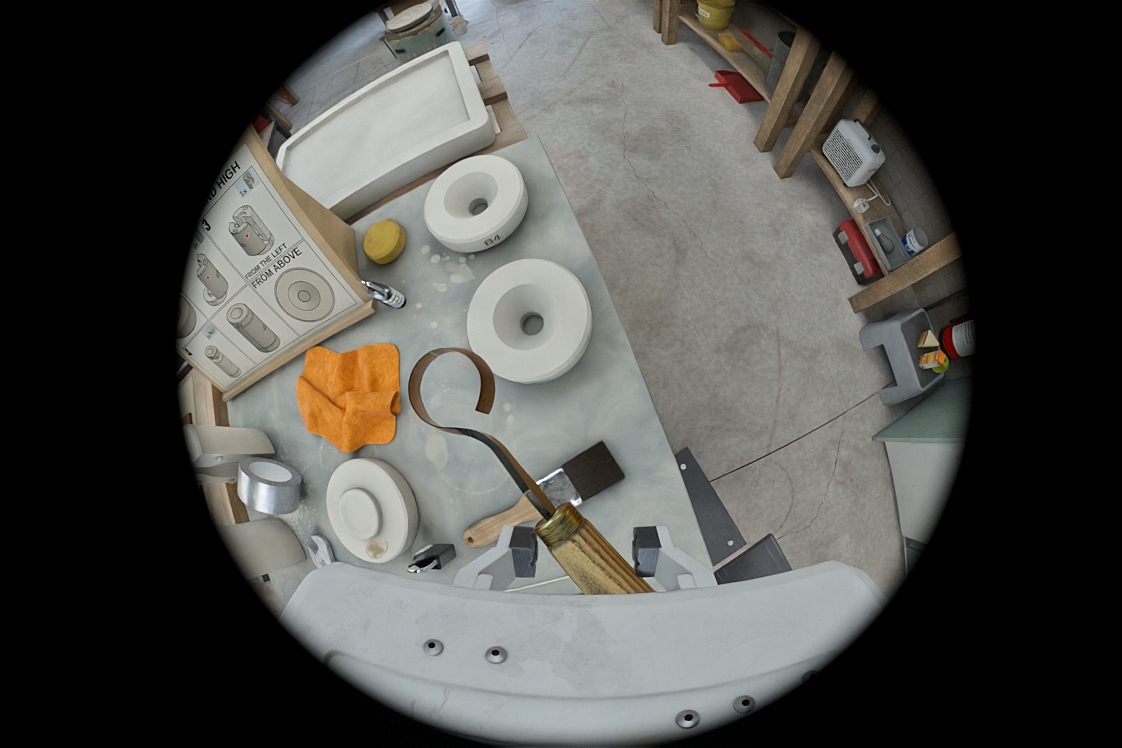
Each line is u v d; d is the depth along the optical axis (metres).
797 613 0.077
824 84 0.802
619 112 1.500
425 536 0.428
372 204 0.571
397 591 0.091
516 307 0.440
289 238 0.364
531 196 0.497
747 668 0.063
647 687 0.063
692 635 0.078
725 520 1.140
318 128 0.602
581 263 0.469
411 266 0.500
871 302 1.088
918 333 0.961
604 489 0.406
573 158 1.472
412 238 0.509
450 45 0.576
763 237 1.316
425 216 0.459
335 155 0.571
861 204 1.042
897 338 0.989
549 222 0.486
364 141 0.565
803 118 1.007
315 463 0.464
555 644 0.078
